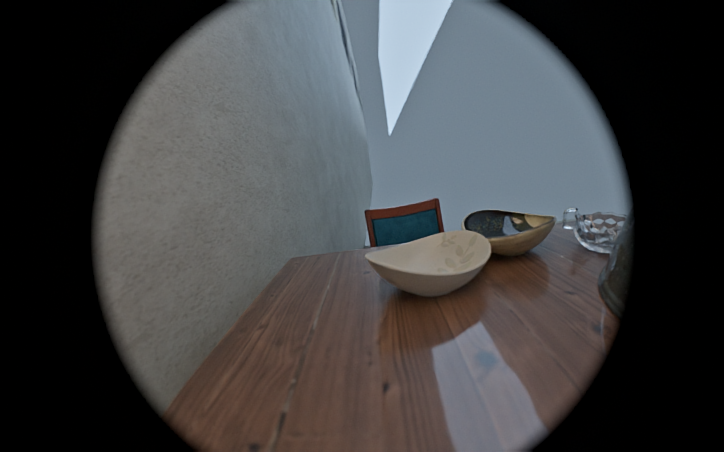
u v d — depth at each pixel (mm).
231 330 296
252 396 193
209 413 176
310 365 224
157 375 234
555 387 153
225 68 443
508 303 267
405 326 260
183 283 304
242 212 475
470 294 299
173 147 307
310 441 150
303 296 361
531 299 265
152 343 239
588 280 273
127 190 231
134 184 242
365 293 343
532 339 207
